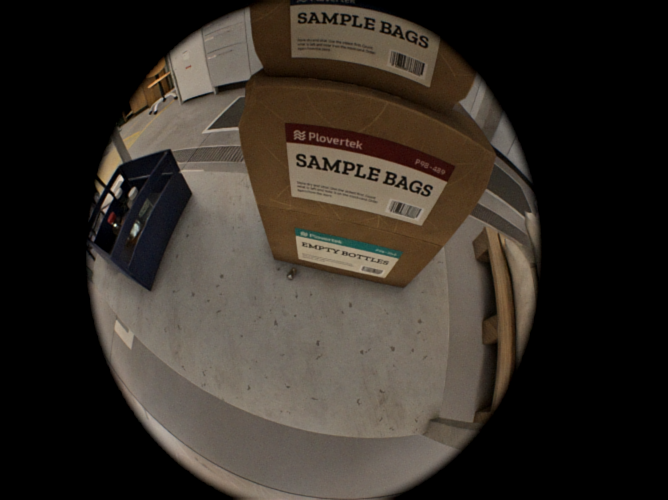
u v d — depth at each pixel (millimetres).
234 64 1194
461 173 151
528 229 364
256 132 178
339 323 363
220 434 398
